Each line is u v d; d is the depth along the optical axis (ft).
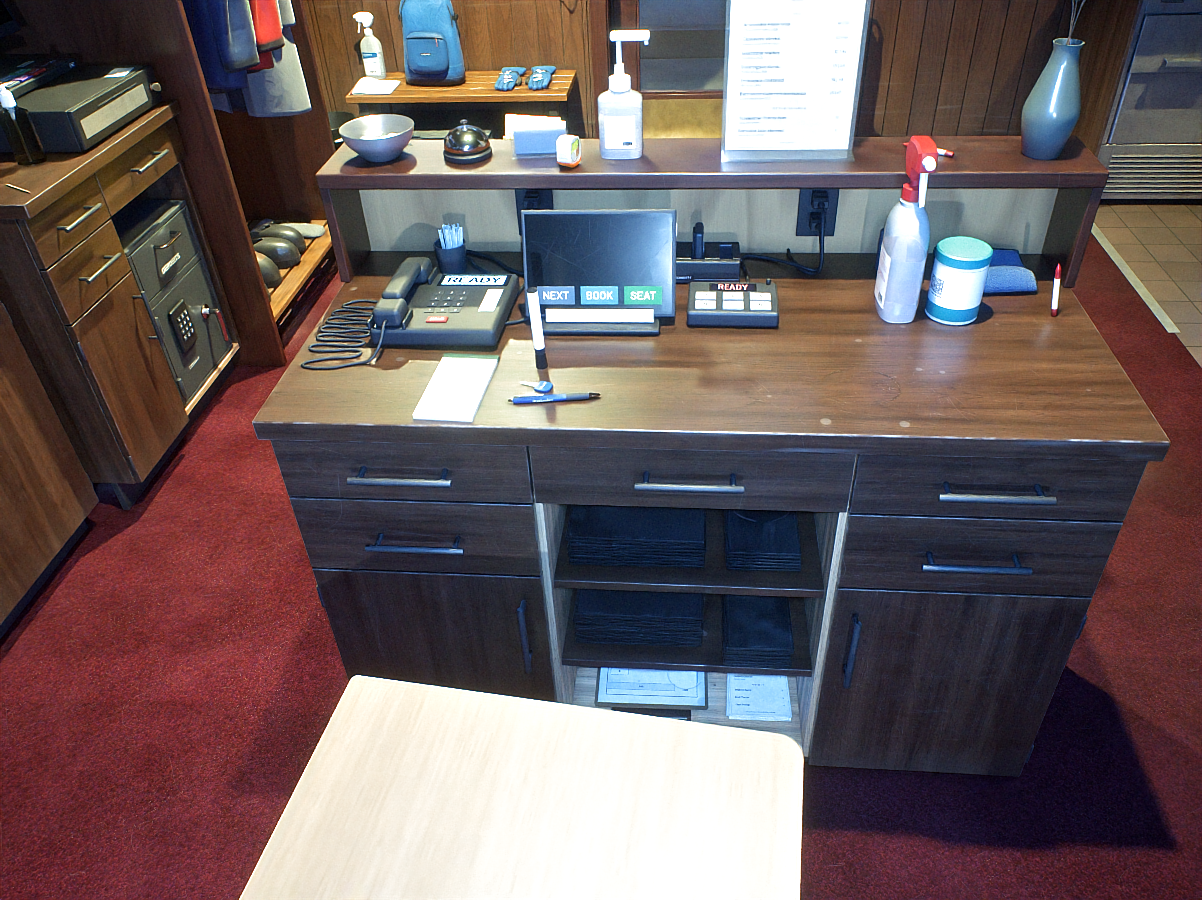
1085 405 4.295
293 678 6.978
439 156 5.300
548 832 3.443
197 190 9.316
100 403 7.870
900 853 5.718
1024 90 14.109
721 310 4.934
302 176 12.057
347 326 5.113
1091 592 4.736
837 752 5.746
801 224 5.546
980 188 5.334
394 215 5.760
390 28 14.377
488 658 5.485
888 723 5.527
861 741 5.657
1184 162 12.706
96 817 6.119
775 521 5.361
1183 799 5.932
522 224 4.861
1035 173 4.796
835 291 5.256
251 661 7.124
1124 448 4.097
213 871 5.792
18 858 5.910
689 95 15.152
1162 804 5.910
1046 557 4.618
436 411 4.411
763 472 4.446
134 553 8.146
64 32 8.470
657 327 4.933
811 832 5.849
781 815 3.462
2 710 6.843
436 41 13.506
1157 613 7.167
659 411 4.385
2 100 7.086
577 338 4.949
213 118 8.868
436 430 4.377
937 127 14.557
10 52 8.626
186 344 9.140
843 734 5.630
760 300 4.995
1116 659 6.832
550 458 4.510
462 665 5.547
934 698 5.350
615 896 3.243
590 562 5.301
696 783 3.581
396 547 4.823
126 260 8.092
